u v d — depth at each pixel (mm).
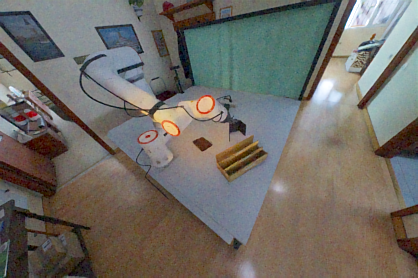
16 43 1130
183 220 1281
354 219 1100
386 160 1474
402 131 1298
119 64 493
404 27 1940
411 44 1604
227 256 1032
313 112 2404
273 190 1395
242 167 677
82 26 1434
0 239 650
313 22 828
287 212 1216
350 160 1543
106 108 1902
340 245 988
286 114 1010
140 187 1640
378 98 1949
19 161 1573
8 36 1093
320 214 1166
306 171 1513
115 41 1716
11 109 2315
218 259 1025
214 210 539
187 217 1298
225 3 1405
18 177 1423
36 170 1708
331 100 2648
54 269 878
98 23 1530
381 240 972
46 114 3689
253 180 620
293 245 1029
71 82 1517
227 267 982
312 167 1542
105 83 428
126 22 1745
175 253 1088
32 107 3057
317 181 1404
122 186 1686
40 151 2183
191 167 730
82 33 1453
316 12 793
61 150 2405
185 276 972
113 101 1945
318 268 912
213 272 971
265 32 1021
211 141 879
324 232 1064
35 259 872
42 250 912
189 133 982
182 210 1357
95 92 1735
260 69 1224
